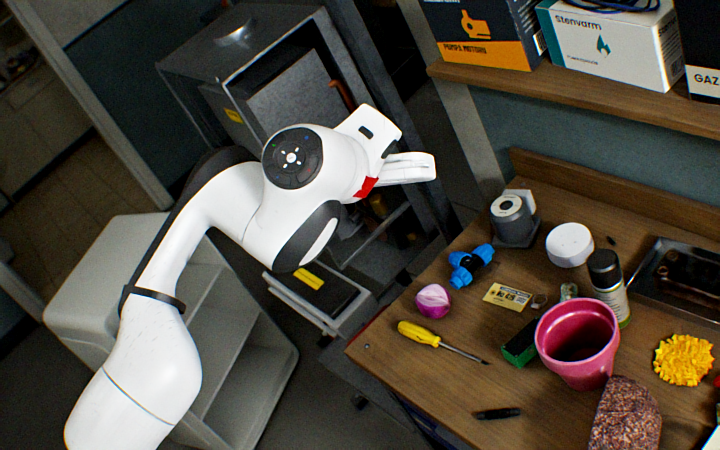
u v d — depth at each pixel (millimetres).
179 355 716
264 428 2531
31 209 5304
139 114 3897
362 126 841
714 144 1071
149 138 3981
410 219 1836
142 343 709
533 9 1020
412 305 1447
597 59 947
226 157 784
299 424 2476
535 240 1429
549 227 1438
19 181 5513
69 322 2035
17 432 3161
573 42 965
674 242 1225
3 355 3762
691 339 1075
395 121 1511
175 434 2489
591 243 1308
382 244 1839
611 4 868
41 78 5376
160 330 720
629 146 1255
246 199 762
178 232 773
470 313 1360
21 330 3799
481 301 1371
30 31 3350
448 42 1152
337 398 2495
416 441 2209
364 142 837
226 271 2427
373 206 1658
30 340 3768
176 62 1521
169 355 707
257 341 2778
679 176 1199
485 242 1491
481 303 1367
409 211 1801
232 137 1701
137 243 2175
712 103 815
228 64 1349
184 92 1629
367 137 837
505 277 1390
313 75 1502
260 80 1456
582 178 1416
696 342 1062
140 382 690
